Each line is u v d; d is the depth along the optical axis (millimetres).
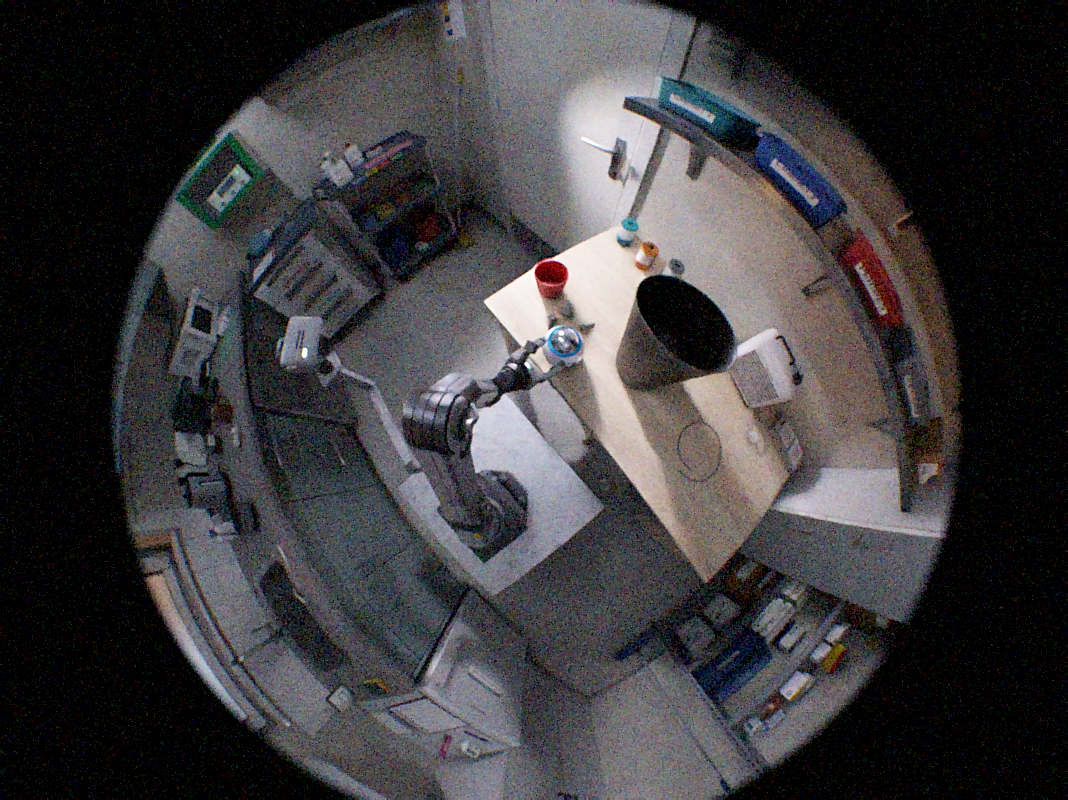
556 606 1314
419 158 1036
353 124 535
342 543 761
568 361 660
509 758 405
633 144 480
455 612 1072
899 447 153
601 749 631
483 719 502
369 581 744
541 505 831
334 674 422
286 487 652
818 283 320
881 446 291
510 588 1333
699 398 724
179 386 330
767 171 193
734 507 673
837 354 379
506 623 1251
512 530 615
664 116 229
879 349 164
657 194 590
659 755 415
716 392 726
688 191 494
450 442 248
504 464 850
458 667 694
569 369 736
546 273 737
